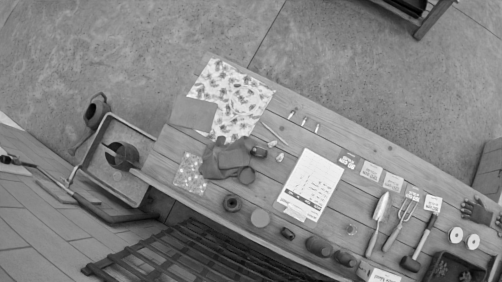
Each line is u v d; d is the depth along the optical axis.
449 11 2.689
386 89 2.561
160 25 2.686
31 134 2.548
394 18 2.671
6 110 2.594
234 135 1.680
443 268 1.503
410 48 2.621
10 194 1.111
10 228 0.863
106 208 1.899
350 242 1.582
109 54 2.653
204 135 1.682
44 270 0.783
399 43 2.629
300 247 1.583
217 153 1.645
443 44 2.628
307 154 1.656
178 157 1.667
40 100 2.599
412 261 1.504
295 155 1.660
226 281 1.767
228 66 1.742
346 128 1.679
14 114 2.584
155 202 2.440
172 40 2.659
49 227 1.095
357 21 2.666
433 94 2.550
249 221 1.609
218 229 2.401
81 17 2.729
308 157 1.653
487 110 2.521
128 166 2.114
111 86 2.602
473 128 2.495
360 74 2.584
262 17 2.680
